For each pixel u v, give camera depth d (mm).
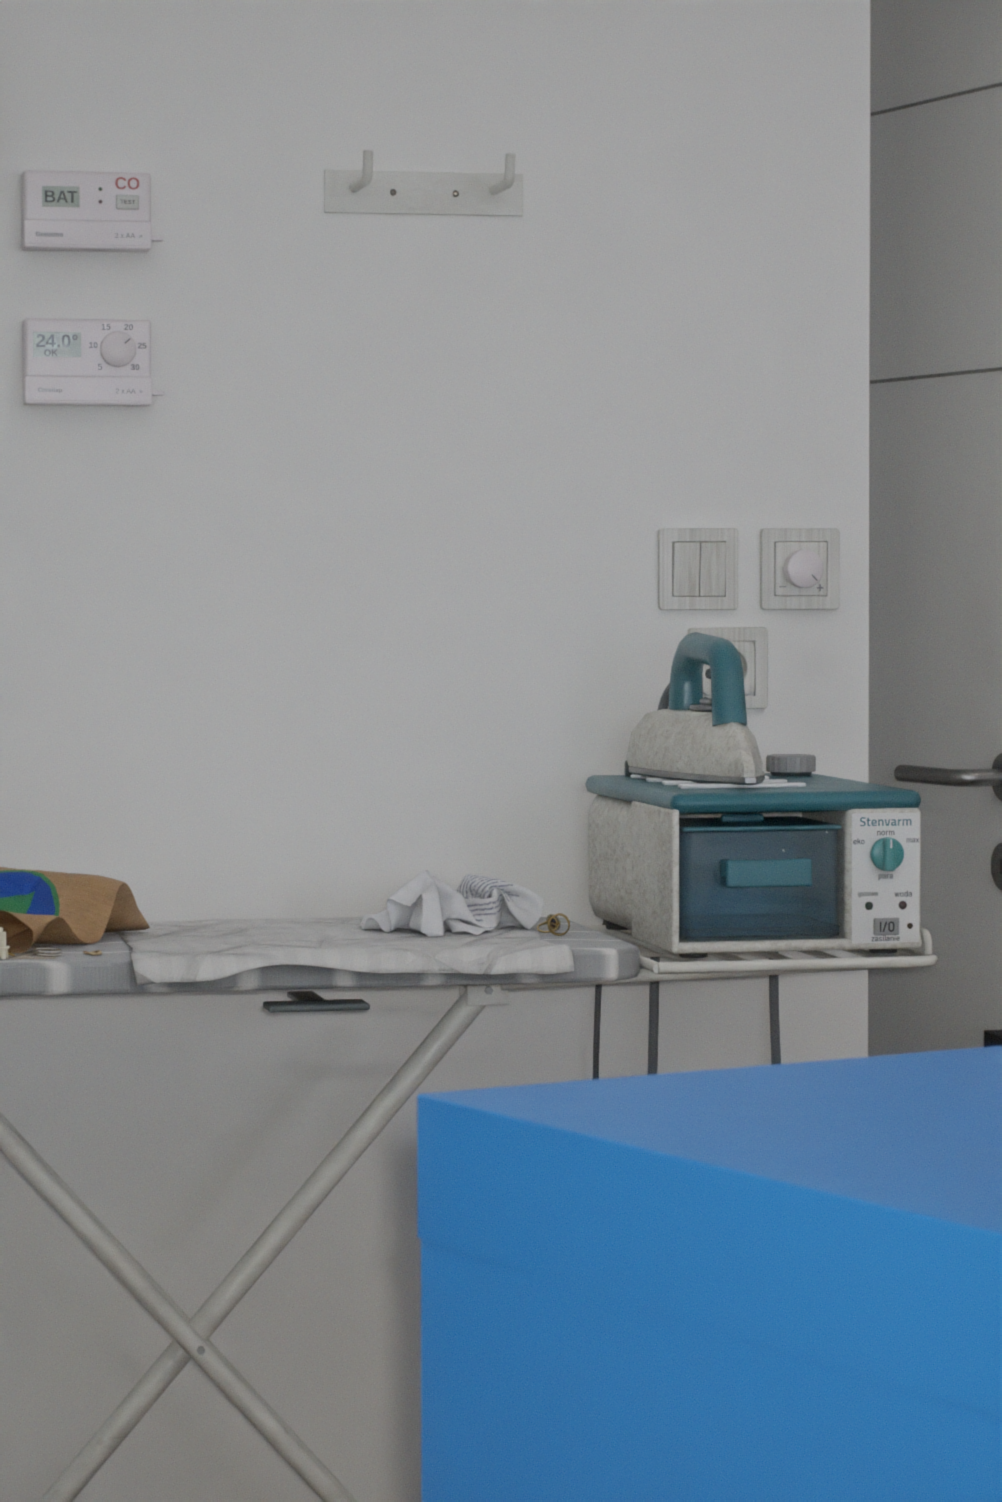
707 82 3703
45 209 3537
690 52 3698
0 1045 3595
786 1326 1269
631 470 3703
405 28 3637
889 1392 1221
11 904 3387
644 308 3699
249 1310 3657
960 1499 1189
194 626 3617
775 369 3729
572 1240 1388
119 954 3262
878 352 4149
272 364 3623
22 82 3561
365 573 3651
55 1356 3618
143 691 3610
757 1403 1287
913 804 3356
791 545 3730
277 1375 3665
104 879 3395
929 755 4064
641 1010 3728
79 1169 3616
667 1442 1337
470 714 3679
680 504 3715
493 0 3654
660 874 3352
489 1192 1441
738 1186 1292
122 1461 3636
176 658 3615
